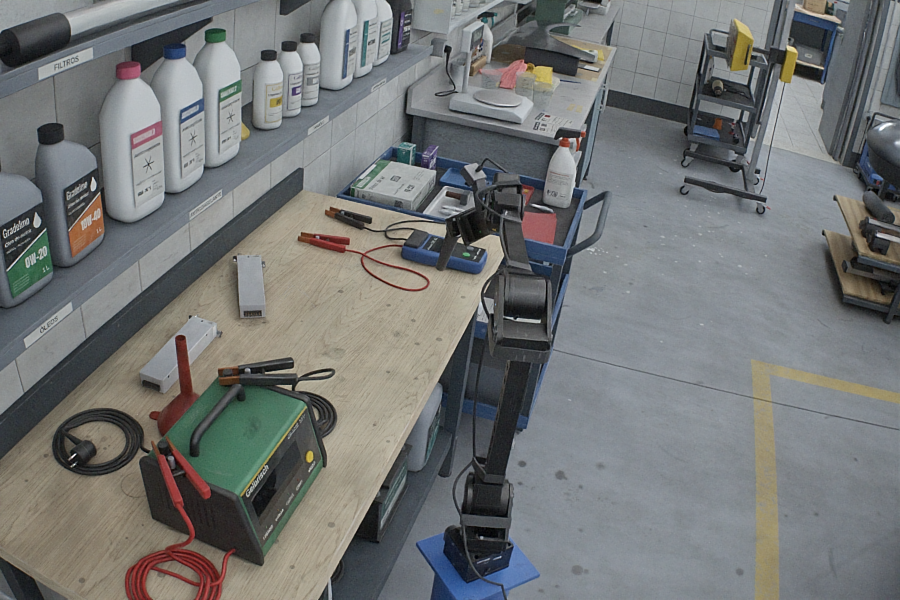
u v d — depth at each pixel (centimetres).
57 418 127.2
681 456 268.0
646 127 606.3
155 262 159.4
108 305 144.9
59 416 127.7
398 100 296.9
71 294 101.8
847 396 307.8
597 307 355.2
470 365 249.7
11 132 106.7
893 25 533.5
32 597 117.5
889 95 557.7
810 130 680.2
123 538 106.5
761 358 329.8
